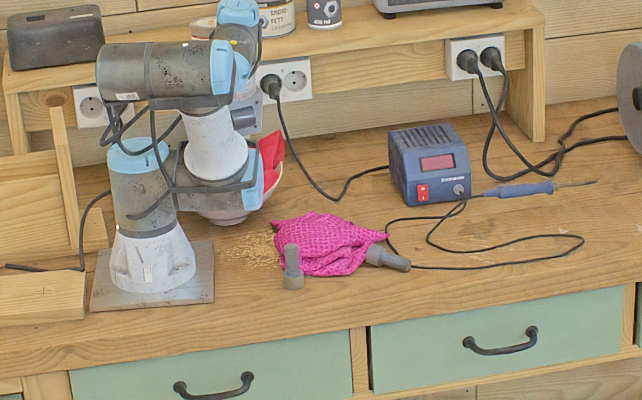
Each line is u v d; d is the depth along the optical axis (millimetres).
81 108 2229
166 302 1939
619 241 2030
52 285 1981
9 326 1918
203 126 1795
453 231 2099
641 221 2084
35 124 2249
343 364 1992
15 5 2289
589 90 2555
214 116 1784
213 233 2147
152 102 1742
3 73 2201
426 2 2297
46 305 1928
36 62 2193
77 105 2207
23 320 1916
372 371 2010
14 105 2185
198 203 1916
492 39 2294
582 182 2115
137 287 1960
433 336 2001
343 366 1994
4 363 1861
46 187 2054
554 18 2482
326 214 2116
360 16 2342
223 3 2001
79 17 2202
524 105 2407
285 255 1957
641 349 2109
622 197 2165
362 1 2401
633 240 2029
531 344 1992
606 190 2193
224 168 1863
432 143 2196
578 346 2059
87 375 1922
